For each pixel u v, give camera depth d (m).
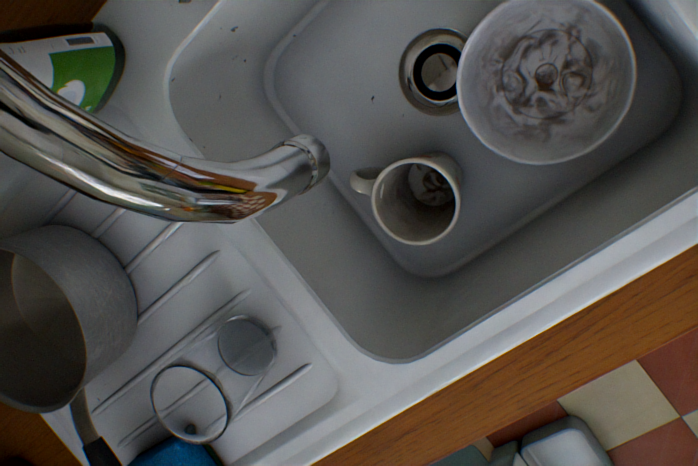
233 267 0.596
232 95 0.642
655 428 1.449
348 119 0.680
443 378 0.551
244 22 0.574
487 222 0.666
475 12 0.608
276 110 0.699
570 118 0.593
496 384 0.541
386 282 0.668
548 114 0.604
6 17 0.587
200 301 0.620
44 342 0.694
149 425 0.688
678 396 1.408
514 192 0.647
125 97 0.569
